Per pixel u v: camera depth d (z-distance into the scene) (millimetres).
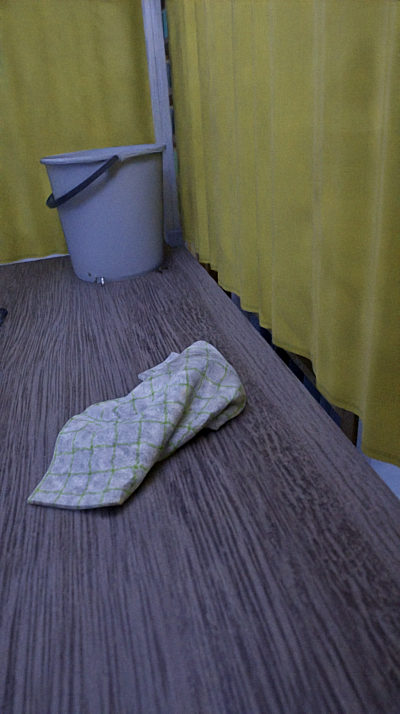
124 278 1038
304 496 419
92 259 1015
